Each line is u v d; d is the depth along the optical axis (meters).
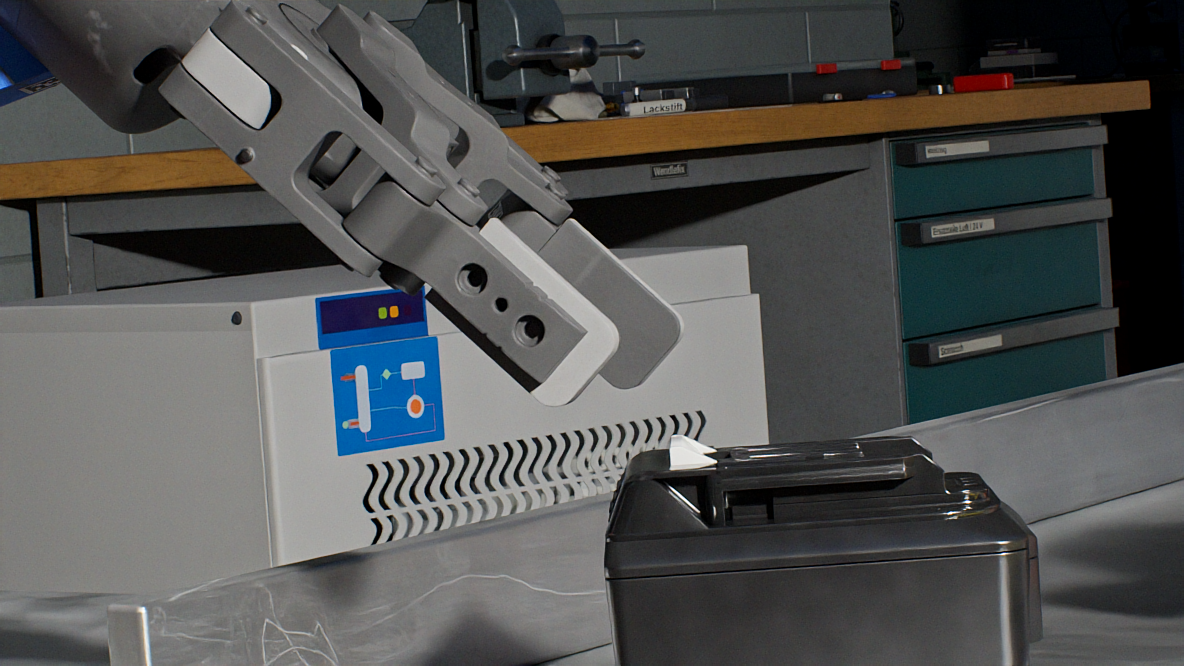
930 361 4.342
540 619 0.871
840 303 4.384
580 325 0.725
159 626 0.760
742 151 4.108
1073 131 4.659
